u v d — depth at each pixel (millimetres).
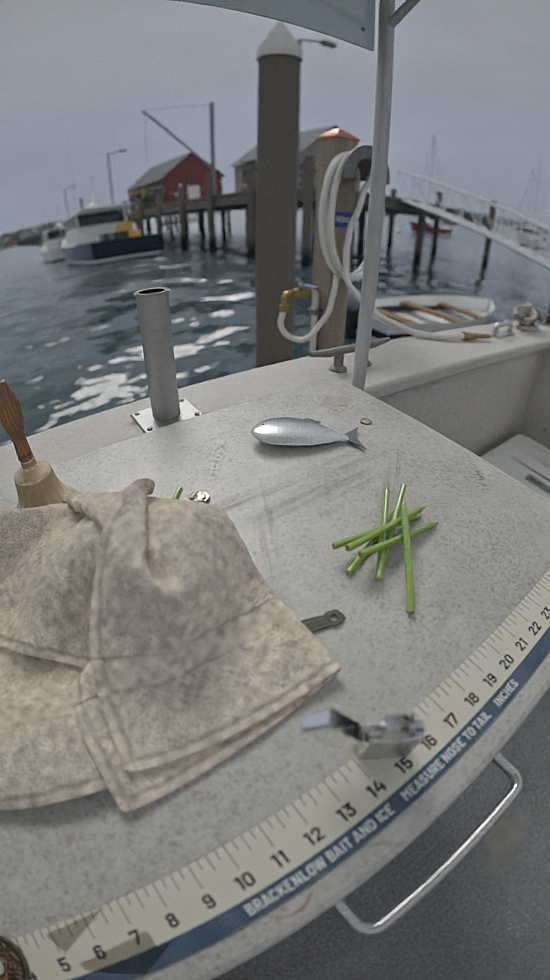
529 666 285
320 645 300
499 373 1234
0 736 211
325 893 170
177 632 264
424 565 377
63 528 371
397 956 525
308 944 565
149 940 140
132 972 122
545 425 1507
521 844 700
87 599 290
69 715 239
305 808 213
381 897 647
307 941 570
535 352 1342
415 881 670
